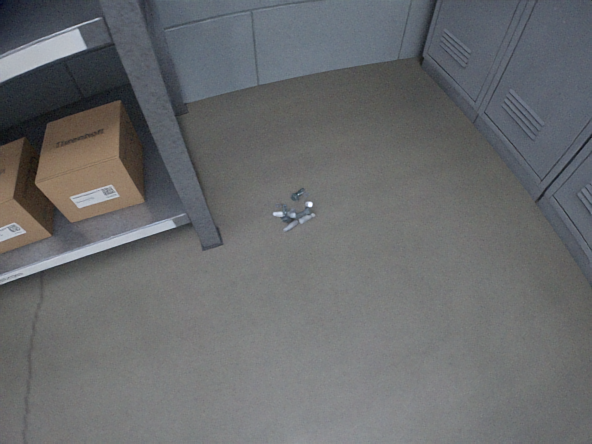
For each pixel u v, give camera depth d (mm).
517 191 832
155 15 702
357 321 669
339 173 853
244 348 643
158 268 725
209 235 715
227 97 1004
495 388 593
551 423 549
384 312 678
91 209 608
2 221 521
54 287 698
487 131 907
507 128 818
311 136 917
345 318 673
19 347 625
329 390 604
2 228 533
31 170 574
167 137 469
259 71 990
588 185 629
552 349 624
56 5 331
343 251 746
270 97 1001
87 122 577
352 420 576
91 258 736
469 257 737
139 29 328
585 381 584
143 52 352
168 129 458
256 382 611
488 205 808
